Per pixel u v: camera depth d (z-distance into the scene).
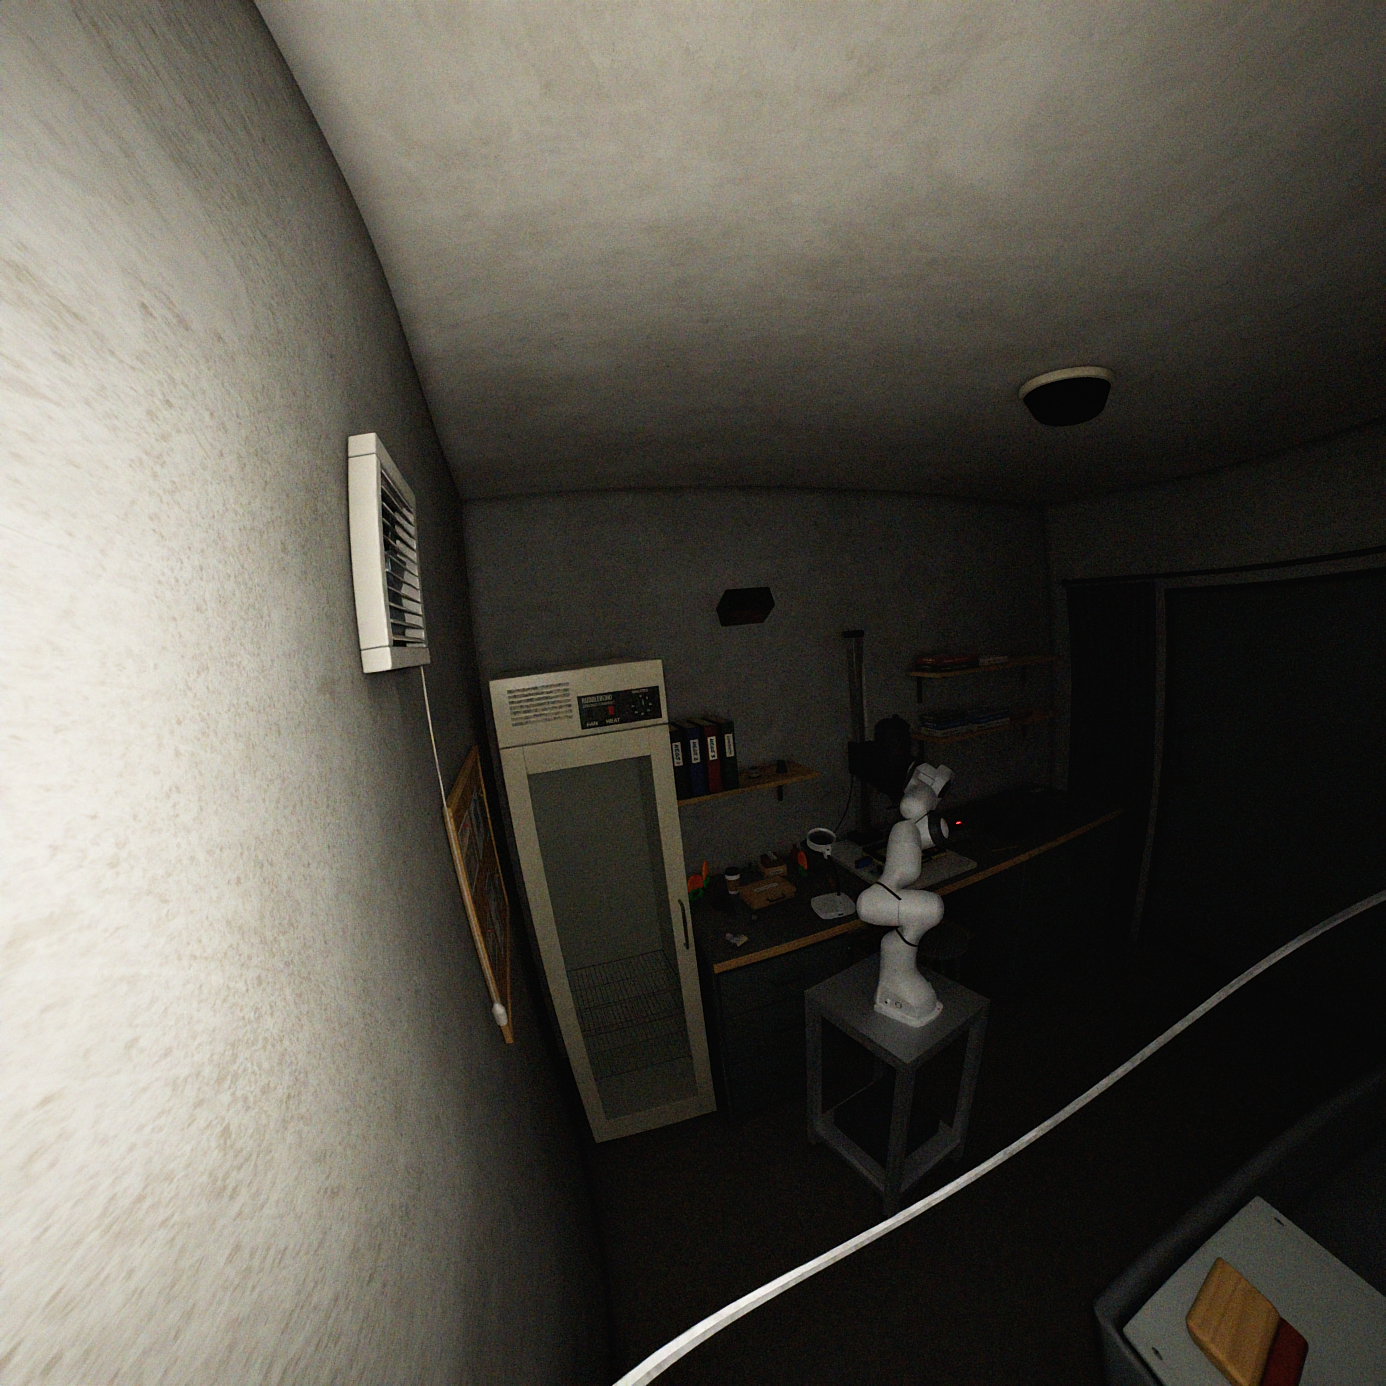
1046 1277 1.202
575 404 1.221
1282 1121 1.527
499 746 1.506
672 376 1.135
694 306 0.844
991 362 1.073
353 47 0.391
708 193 0.554
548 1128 1.118
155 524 0.182
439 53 0.392
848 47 0.413
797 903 2.059
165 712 0.179
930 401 1.343
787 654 2.393
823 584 2.414
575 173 0.498
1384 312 0.963
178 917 0.168
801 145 0.490
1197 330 0.895
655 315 0.862
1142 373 1.065
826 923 1.885
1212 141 0.556
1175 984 2.138
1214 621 2.056
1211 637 2.081
